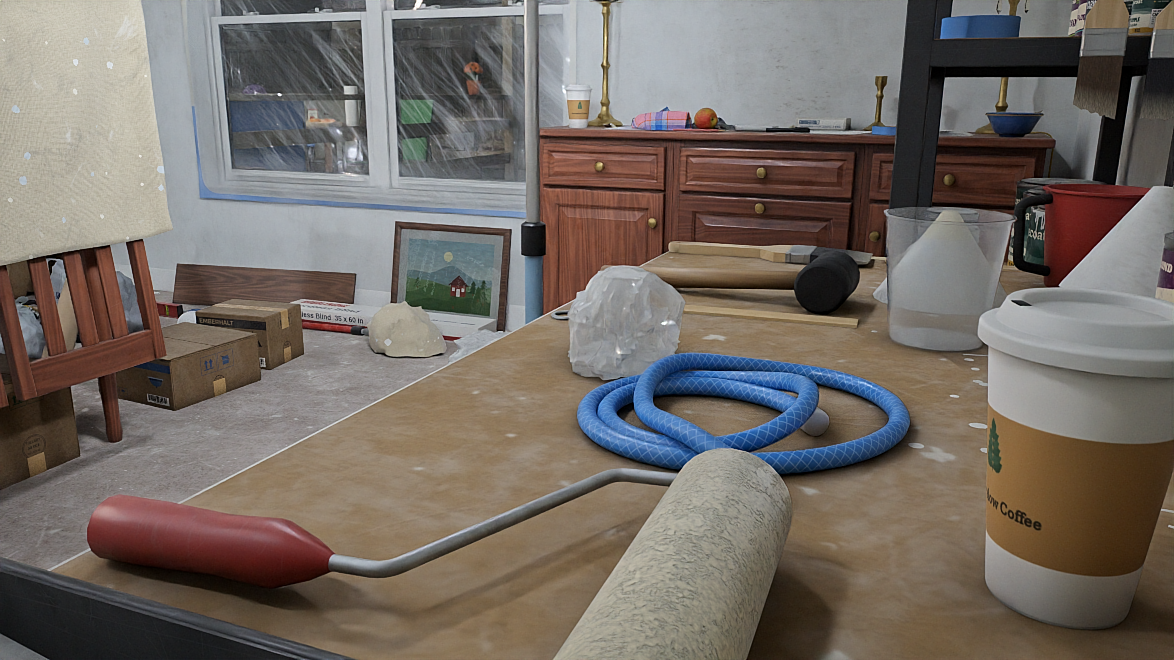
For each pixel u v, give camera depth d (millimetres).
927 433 641
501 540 485
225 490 544
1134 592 412
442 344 3472
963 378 767
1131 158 1869
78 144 2176
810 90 3138
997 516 421
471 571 453
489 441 622
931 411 686
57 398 2389
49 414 2371
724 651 314
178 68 4194
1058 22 2808
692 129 2893
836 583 444
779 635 401
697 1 3216
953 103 2975
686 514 381
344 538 486
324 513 515
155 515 440
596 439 609
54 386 2187
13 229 2045
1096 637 400
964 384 751
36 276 2149
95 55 2199
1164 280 723
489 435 633
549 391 728
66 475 2349
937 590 438
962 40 1277
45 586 317
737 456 443
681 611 313
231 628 290
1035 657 386
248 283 4175
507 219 3714
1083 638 400
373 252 4011
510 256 3749
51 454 2388
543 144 3086
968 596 433
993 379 412
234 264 4342
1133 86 1938
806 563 462
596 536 490
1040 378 383
